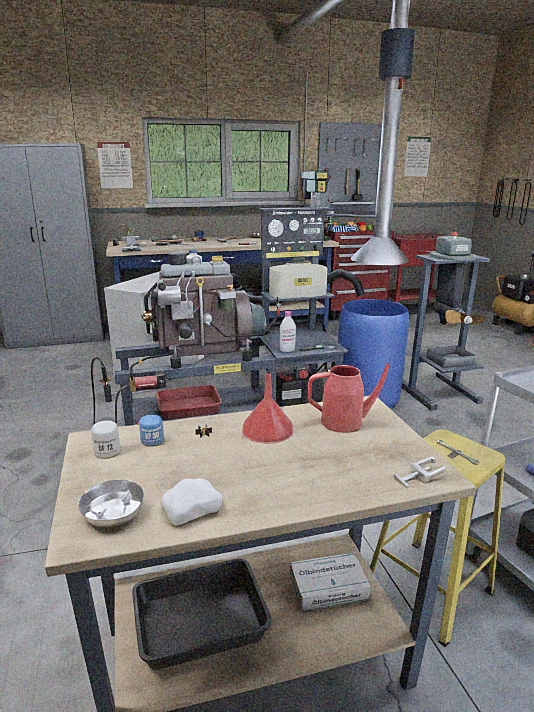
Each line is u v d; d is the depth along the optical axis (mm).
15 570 2009
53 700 1502
